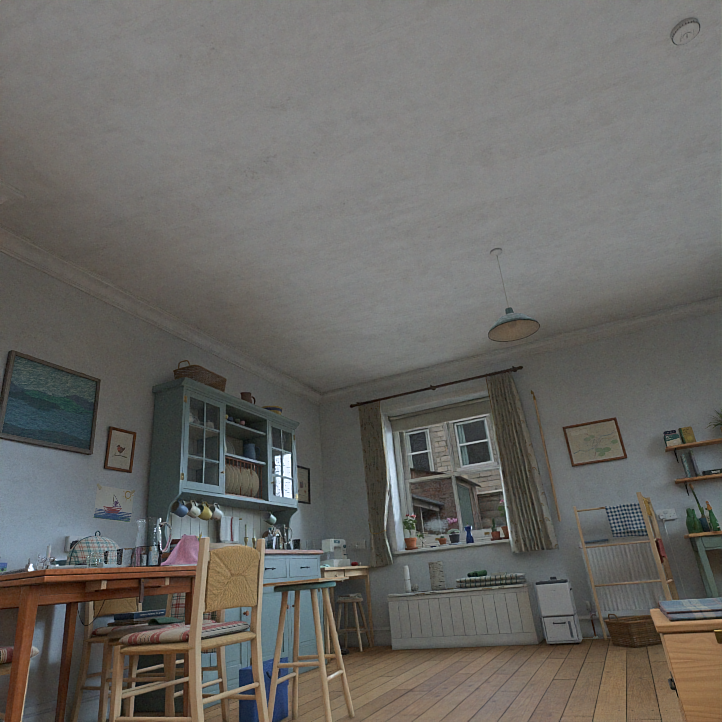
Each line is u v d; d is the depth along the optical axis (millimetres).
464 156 2928
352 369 5736
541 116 2713
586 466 4958
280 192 3068
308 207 3211
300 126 2639
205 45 2207
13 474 2929
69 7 2021
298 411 5965
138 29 2121
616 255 4030
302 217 3293
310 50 2268
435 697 2844
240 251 3567
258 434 4693
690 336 4927
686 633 1224
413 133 2744
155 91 2387
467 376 5739
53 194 2926
